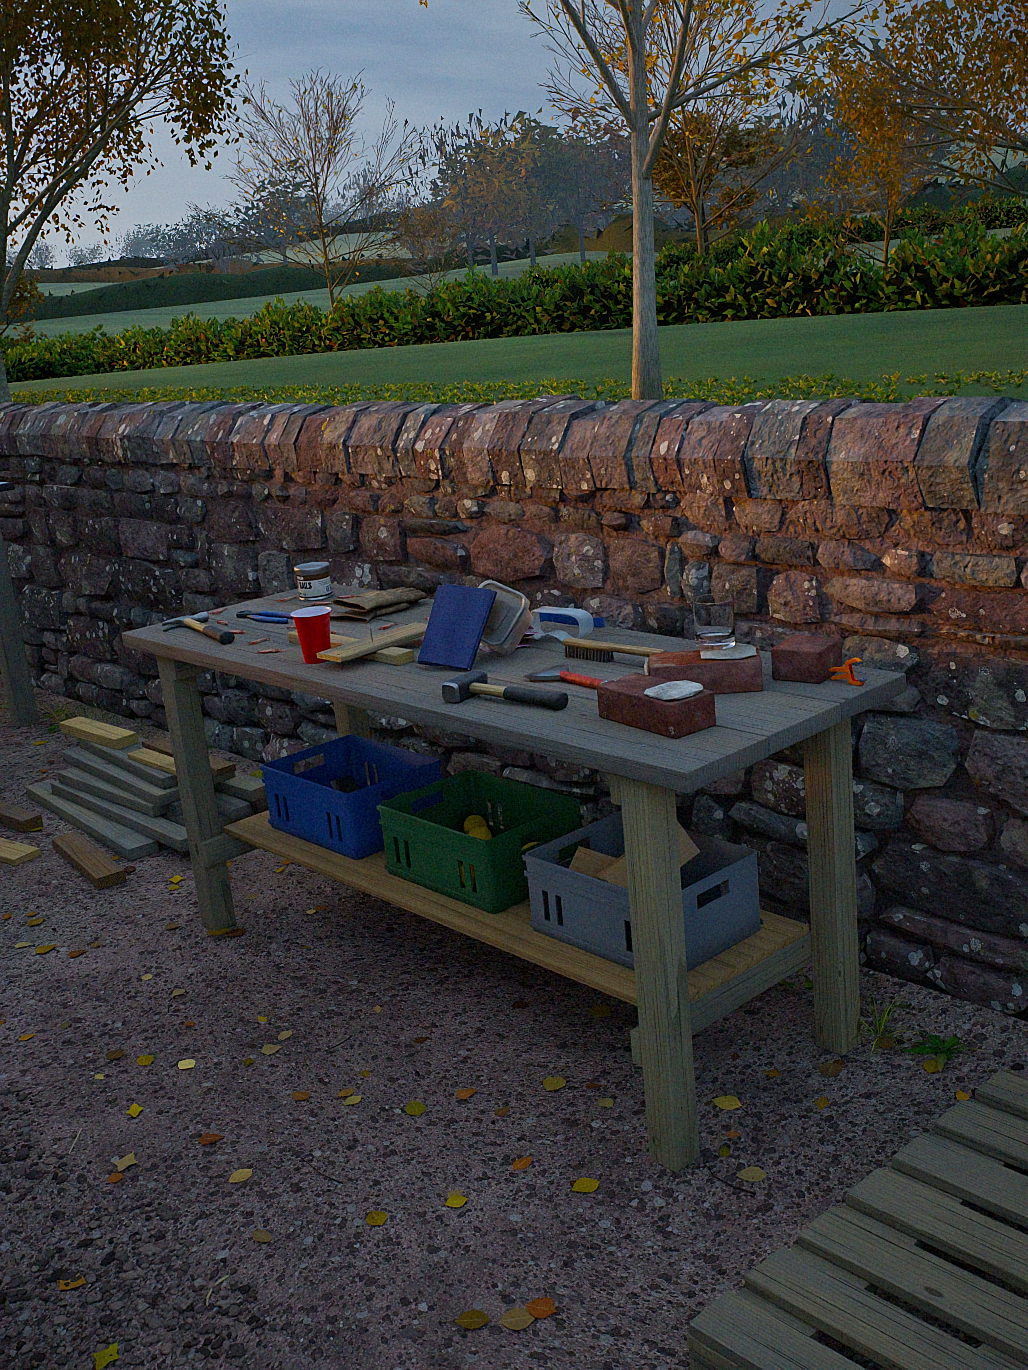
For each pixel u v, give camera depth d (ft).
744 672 9.032
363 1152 9.427
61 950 12.902
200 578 17.723
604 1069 10.112
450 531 13.919
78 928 13.329
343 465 14.890
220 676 17.901
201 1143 9.683
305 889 13.685
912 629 10.259
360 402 15.306
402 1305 7.979
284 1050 10.803
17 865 15.027
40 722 19.971
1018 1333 6.689
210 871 12.805
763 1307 7.121
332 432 15.011
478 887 10.534
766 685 9.177
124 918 13.446
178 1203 9.089
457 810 11.842
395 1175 9.149
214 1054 10.848
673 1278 7.975
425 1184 9.027
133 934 13.080
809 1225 7.569
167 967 12.356
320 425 15.304
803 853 11.460
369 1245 8.507
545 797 11.235
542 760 13.581
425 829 10.856
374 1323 7.862
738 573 11.283
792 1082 9.725
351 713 13.602
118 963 12.527
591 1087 9.884
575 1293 7.936
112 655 20.344
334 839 11.902
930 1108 9.283
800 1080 9.739
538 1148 9.279
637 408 12.093
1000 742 9.918
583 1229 8.455
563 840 10.271
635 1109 9.598
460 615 10.377
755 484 10.963
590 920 9.658
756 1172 8.792
